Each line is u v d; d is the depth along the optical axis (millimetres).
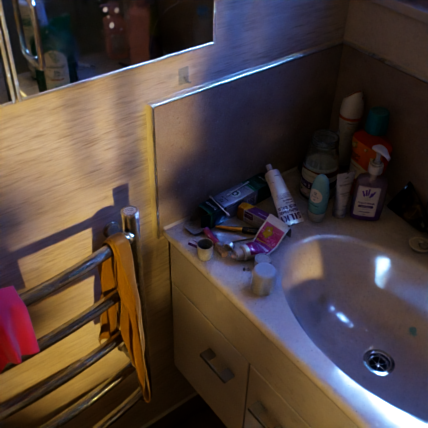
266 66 1195
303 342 1043
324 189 1233
